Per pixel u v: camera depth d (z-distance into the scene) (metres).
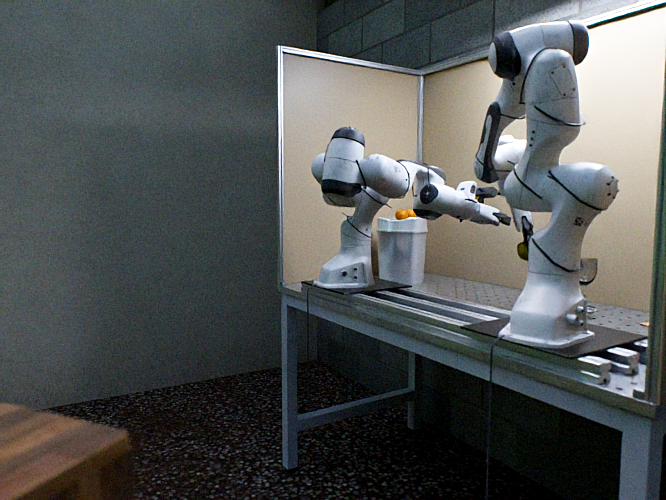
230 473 2.171
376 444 2.430
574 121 1.101
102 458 0.442
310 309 1.926
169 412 2.790
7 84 2.626
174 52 3.028
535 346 1.081
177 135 3.076
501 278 2.103
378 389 3.051
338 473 2.172
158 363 3.131
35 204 2.733
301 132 2.131
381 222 2.167
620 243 1.687
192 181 3.144
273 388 3.146
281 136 2.063
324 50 3.407
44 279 2.784
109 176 2.905
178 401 2.941
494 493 2.027
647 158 1.603
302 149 2.140
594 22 1.703
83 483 0.425
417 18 2.598
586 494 1.913
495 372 1.196
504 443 2.240
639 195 1.628
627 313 1.606
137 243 3.012
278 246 2.109
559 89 1.083
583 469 1.919
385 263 2.175
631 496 0.943
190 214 3.155
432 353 1.374
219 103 3.188
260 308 3.444
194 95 3.107
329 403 2.916
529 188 1.172
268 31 3.311
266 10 3.293
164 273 3.105
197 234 3.187
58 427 0.482
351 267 1.812
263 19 3.287
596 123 1.735
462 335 1.283
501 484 2.091
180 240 3.137
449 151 2.314
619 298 1.698
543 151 1.138
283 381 2.152
